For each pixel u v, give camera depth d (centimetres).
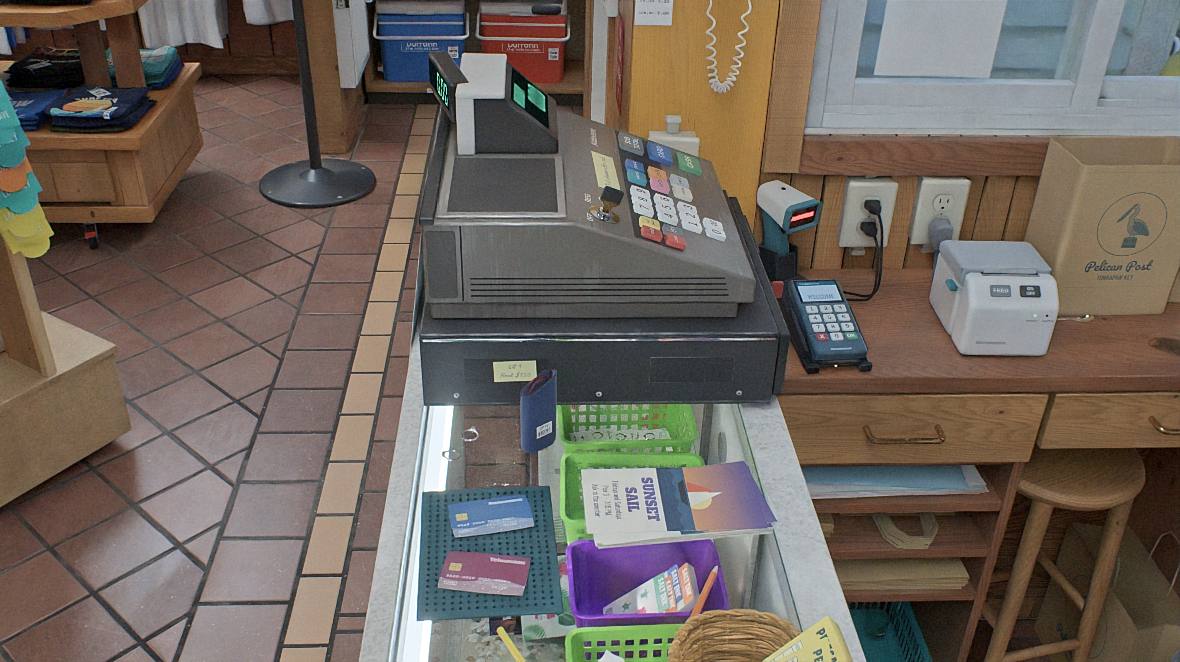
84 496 262.8
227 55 524.0
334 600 236.0
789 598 109.4
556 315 129.1
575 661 124.5
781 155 175.5
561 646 196.3
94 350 262.6
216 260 366.7
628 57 171.1
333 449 280.9
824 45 171.1
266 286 352.2
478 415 295.2
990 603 233.8
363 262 367.8
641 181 138.6
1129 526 219.3
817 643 89.0
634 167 141.7
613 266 125.2
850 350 158.0
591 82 288.7
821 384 159.8
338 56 428.9
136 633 226.9
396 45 488.1
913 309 176.9
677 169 149.1
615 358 128.8
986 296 160.1
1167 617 204.8
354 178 419.4
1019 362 164.1
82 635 225.9
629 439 165.2
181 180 421.0
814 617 105.3
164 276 356.0
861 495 176.2
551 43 491.0
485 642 195.7
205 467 273.4
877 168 176.6
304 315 337.7
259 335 326.8
